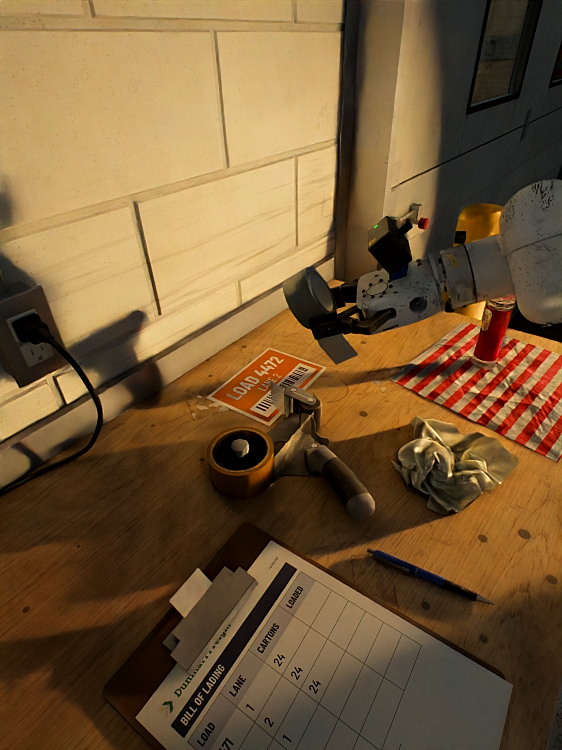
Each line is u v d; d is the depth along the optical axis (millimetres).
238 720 396
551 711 397
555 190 418
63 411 663
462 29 1125
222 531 557
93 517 580
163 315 778
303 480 618
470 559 516
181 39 620
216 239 807
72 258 606
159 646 448
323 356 867
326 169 1002
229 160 767
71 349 654
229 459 618
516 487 597
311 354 874
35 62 494
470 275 514
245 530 553
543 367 813
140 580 508
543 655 433
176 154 678
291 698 408
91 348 680
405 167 1145
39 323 518
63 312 623
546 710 397
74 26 516
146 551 537
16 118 498
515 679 417
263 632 455
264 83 769
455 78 1194
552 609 468
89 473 641
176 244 738
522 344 877
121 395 731
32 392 628
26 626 471
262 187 855
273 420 720
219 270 841
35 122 514
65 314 627
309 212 1008
